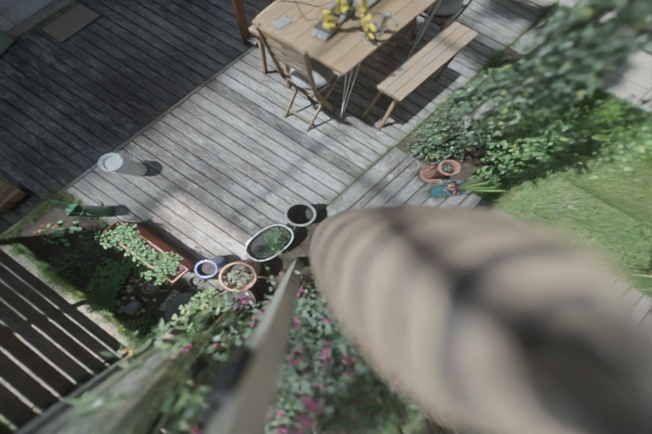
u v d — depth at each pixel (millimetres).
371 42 1099
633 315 173
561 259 210
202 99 1875
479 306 197
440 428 1488
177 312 1552
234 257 1669
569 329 176
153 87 1894
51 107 1868
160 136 1824
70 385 1137
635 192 1657
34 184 1764
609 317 161
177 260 1516
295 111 1756
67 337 1326
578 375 135
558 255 214
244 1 2028
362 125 1834
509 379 178
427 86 1886
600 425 112
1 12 2019
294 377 1040
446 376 196
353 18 1129
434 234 272
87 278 1649
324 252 489
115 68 1924
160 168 1781
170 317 1547
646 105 1741
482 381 182
